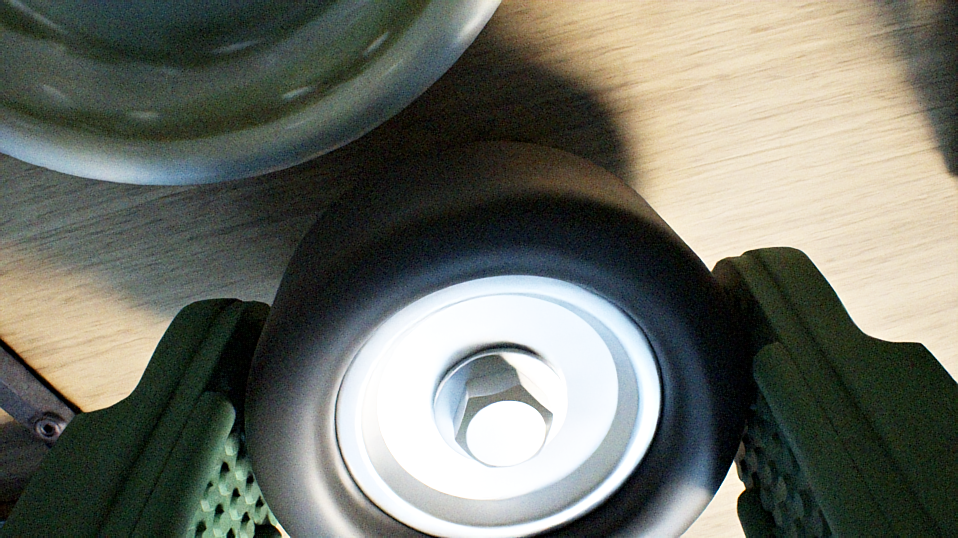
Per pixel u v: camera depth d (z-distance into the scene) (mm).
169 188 108
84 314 116
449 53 82
